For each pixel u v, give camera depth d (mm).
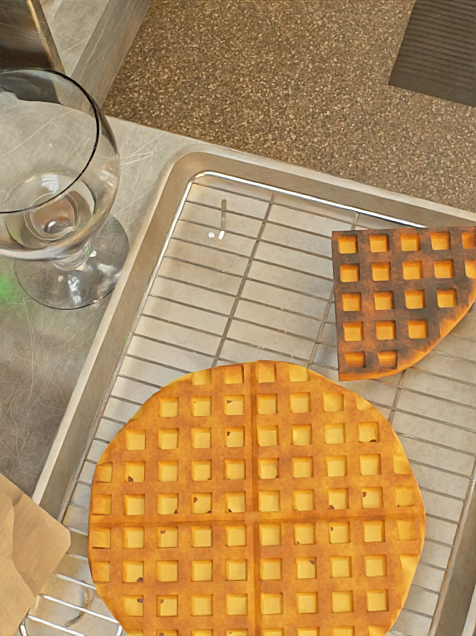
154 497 534
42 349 622
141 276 623
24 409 608
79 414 584
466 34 1746
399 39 1755
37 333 627
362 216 636
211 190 654
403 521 522
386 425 541
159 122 1720
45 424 604
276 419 546
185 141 672
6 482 580
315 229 640
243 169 640
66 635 554
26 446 599
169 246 640
